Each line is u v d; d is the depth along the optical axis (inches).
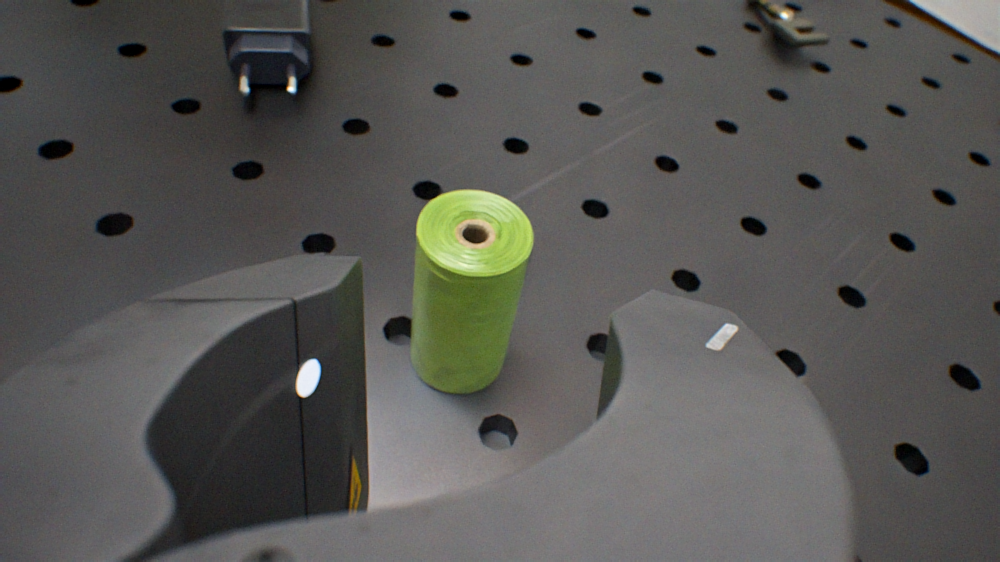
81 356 2.78
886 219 12.54
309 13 12.48
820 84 15.39
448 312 7.44
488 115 12.67
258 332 3.37
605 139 12.77
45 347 8.25
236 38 11.76
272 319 3.46
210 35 12.92
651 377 3.02
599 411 4.02
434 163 11.56
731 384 3.07
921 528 8.55
